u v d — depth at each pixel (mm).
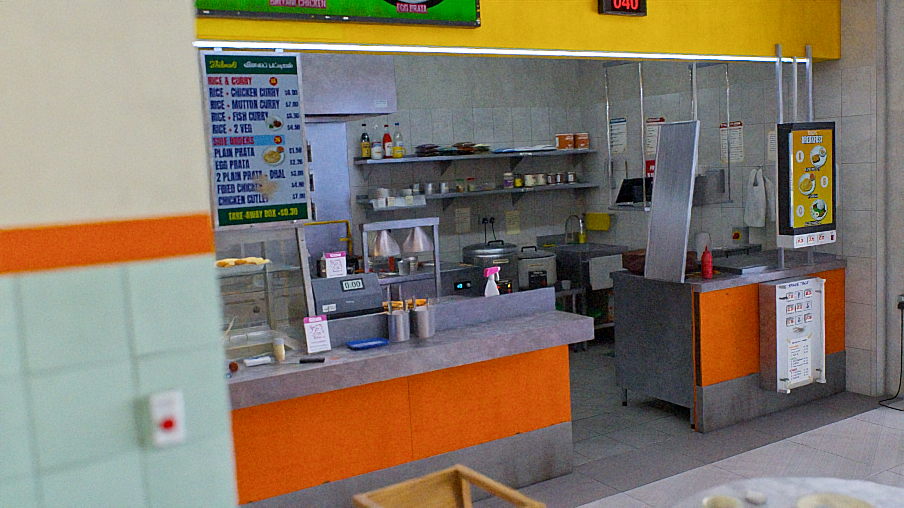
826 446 4396
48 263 1202
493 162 7002
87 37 1208
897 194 5040
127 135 1245
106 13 1219
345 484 3573
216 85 3278
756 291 4850
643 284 5006
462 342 3589
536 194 7253
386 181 6503
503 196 7077
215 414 1337
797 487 2114
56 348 1210
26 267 1187
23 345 1188
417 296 5926
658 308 4914
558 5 4026
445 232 6807
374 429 3632
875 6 4936
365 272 4214
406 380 3698
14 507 1195
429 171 6693
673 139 4839
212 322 1325
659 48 4381
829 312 5218
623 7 4179
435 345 3532
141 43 1247
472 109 6864
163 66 1265
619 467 4267
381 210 6185
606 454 4463
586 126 7380
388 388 3654
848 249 5252
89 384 1237
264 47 3475
